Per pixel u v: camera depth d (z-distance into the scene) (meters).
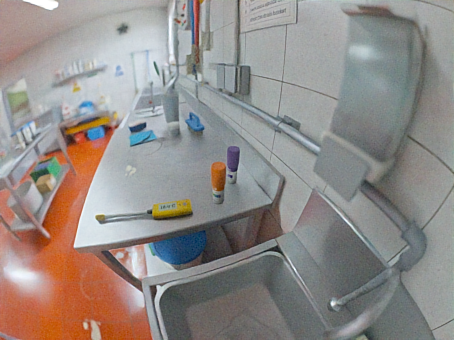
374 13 0.064
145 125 0.950
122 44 2.437
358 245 0.213
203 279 0.319
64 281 0.791
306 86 0.291
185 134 0.854
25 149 0.900
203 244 0.782
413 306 0.071
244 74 0.468
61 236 1.134
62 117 2.554
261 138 0.509
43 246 0.974
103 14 1.791
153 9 2.218
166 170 0.600
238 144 0.635
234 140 0.664
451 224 0.055
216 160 0.654
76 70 2.194
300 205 0.389
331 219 0.277
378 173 0.122
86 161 2.270
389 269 0.127
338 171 0.164
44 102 2.233
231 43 0.526
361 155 0.139
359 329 0.072
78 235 0.344
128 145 0.770
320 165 0.191
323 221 0.299
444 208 0.071
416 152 0.116
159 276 0.311
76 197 1.602
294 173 0.393
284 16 0.259
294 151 0.378
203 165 0.626
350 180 0.149
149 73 2.939
